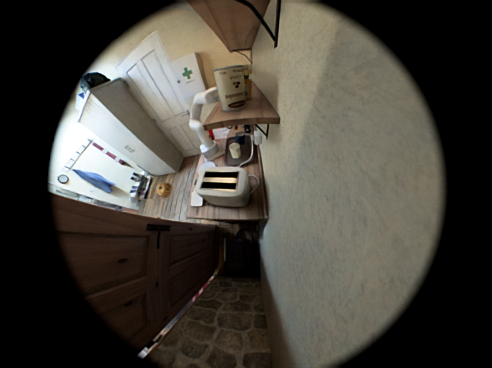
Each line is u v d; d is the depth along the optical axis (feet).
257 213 1.655
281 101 0.476
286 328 0.276
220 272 3.266
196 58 1.240
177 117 3.389
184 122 3.770
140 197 4.630
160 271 1.005
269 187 1.270
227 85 0.450
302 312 0.216
